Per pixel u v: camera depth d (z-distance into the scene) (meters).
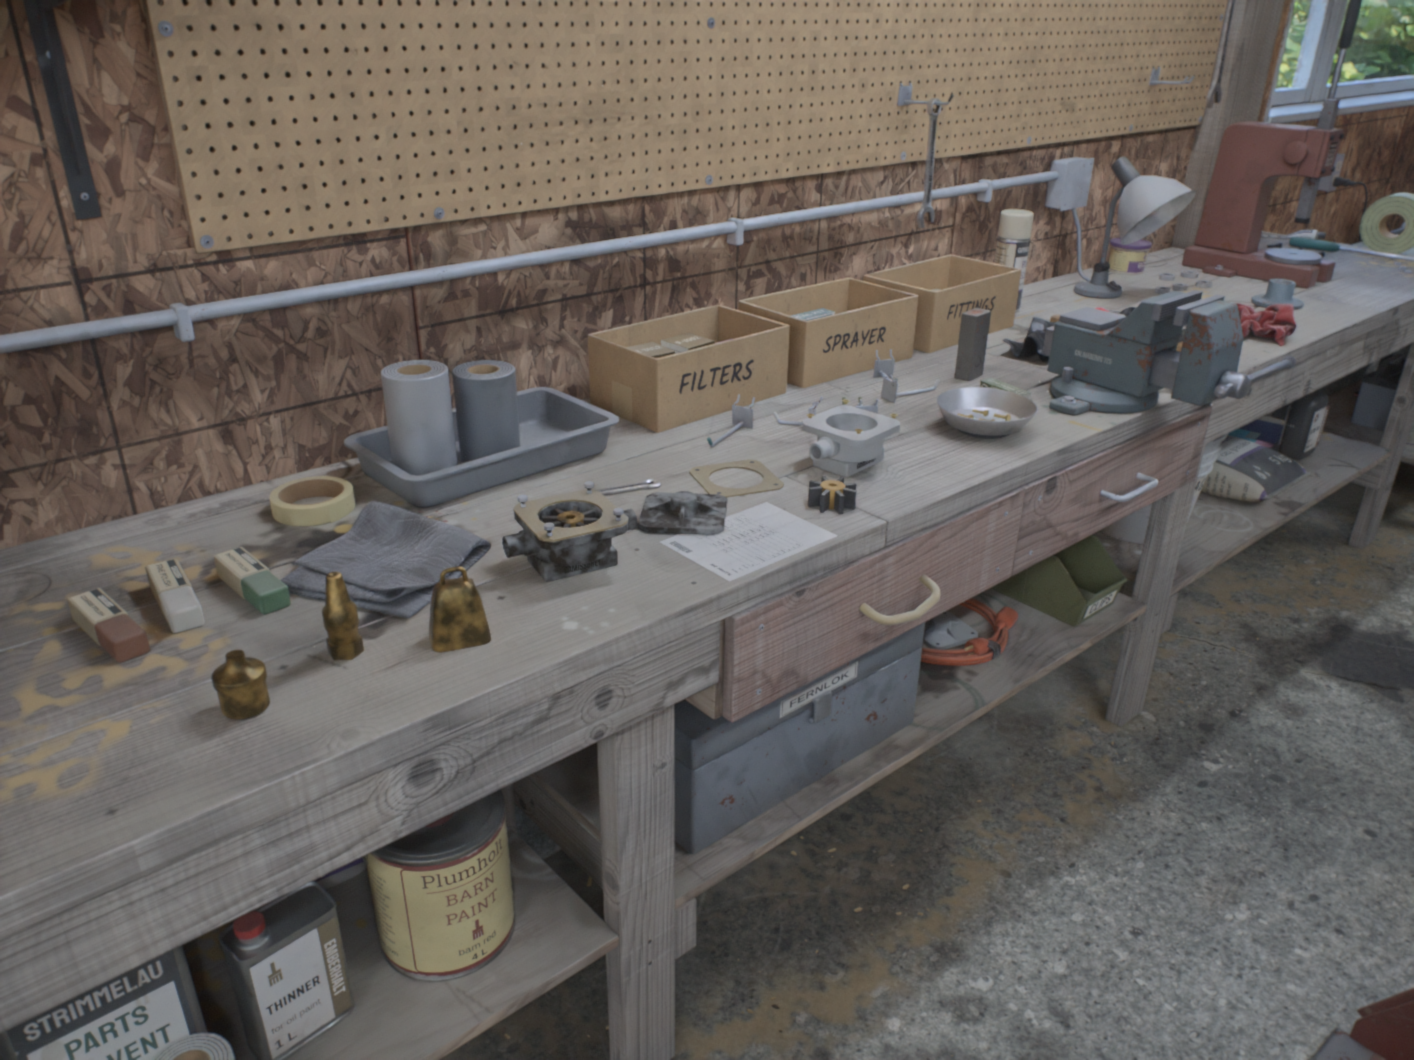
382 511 1.292
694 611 1.170
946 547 1.462
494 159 1.476
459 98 1.413
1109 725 2.266
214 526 1.320
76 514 1.307
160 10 1.160
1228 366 1.622
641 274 1.743
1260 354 2.005
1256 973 1.693
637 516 1.358
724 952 1.719
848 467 1.466
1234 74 2.647
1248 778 2.116
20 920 0.795
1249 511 2.515
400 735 0.966
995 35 2.067
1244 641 2.568
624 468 1.495
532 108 1.486
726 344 1.647
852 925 1.772
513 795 1.733
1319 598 2.756
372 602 1.150
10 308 1.188
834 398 1.762
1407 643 2.567
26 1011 0.830
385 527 1.280
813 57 1.790
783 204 1.894
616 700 1.147
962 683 1.874
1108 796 2.064
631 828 1.301
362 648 1.072
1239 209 2.548
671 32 1.590
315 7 1.260
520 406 1.620
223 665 0.974
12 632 1.099
